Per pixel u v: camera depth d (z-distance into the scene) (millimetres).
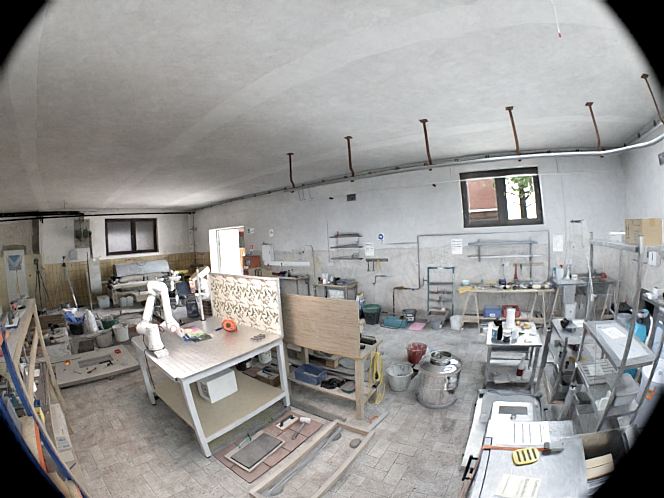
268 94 2285
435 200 4975
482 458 878
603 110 1788
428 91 2282
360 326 2280
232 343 2339
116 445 1466
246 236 8147
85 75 1247
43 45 680
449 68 1835
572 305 3314
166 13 1006
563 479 493
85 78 1282
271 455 1756
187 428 2010
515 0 875
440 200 4918
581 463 621
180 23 1135
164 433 1855
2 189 2562
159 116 2320
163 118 2387
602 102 1637
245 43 1492
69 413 1613
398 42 1556
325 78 2083
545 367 2379
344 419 2269
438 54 1656
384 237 5633
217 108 2418
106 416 1839
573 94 1733
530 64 1508
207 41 1385
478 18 1154
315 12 1254
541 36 1118
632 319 777
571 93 1730
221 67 1734
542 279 3840
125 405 2149
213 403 2205
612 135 2339
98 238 6996
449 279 4884
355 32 1465
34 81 935
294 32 1440
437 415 2148
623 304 2630
